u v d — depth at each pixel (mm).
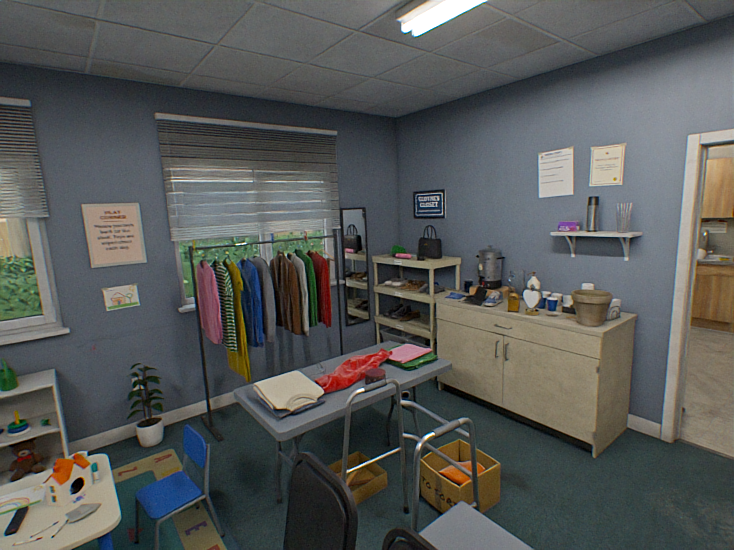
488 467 2383
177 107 3157
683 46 2485
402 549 997
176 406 3395
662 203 2680
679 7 2184
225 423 3340
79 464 1768
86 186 2850
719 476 2467
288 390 2090
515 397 3100
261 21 2139
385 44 2510
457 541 1382
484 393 3334
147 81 2994
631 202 2822
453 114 3919
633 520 2159
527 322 2931
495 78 3287
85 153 2826
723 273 4894
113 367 3075
